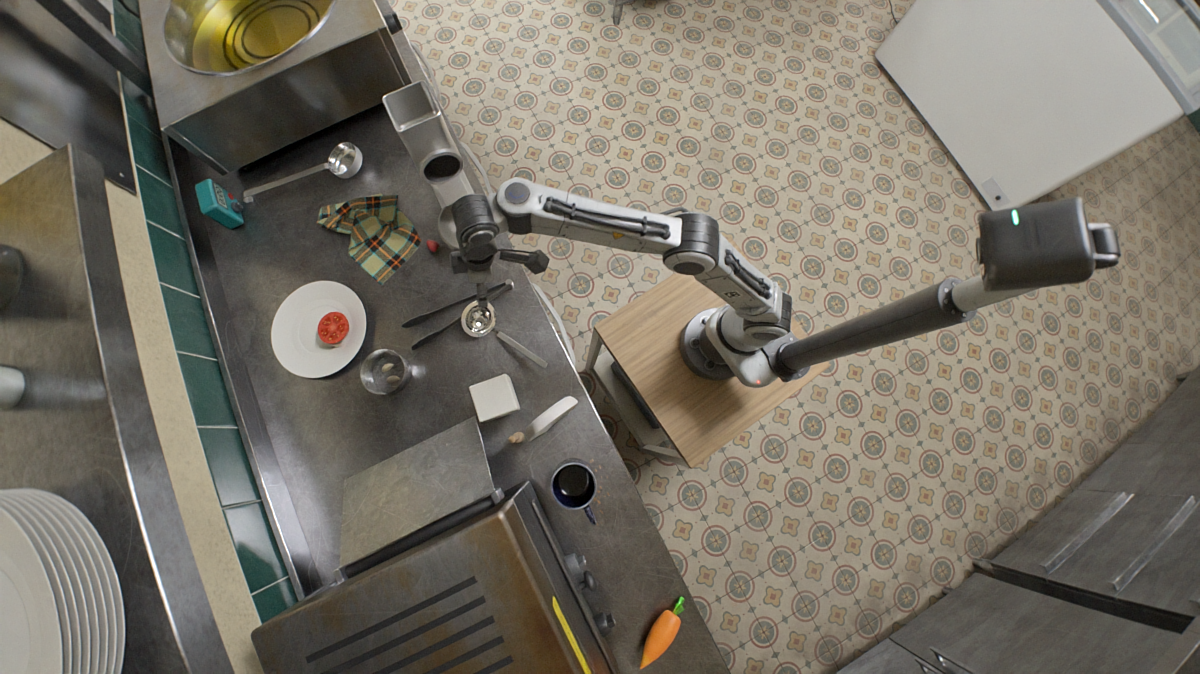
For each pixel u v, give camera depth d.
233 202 0.883
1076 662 0.903
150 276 0.718
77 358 0.325
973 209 1.927
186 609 0.298
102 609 0.253
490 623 0.450
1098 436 1.685
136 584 0.288
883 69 2.104
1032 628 1.083
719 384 0.985
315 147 0.960
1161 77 1.103
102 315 0.343
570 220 0.470
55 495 0.280
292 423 0.823
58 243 0.349
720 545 1.606
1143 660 0.783
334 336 0.828
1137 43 1.124
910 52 1.897
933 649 1.191
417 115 0.741
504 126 2.007
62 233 0.351
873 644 1.519
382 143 0.962
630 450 1.685
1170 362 1.759
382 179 0.941
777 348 0.808
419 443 0.752
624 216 0.479
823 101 2.051
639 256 1.863
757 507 1.637
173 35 0.818
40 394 0.318
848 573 1.579
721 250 0.519
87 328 0.331
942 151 1.996
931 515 1.624
